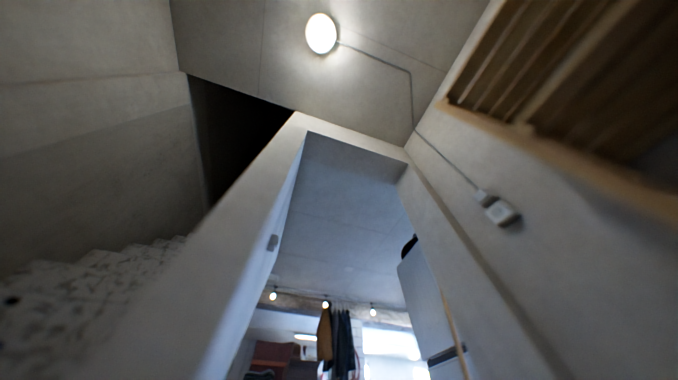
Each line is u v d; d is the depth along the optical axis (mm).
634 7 341
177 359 320
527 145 438
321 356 2835
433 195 1215
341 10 1307
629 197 283
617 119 458
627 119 460
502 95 792
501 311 670
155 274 1195
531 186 752
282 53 1458
